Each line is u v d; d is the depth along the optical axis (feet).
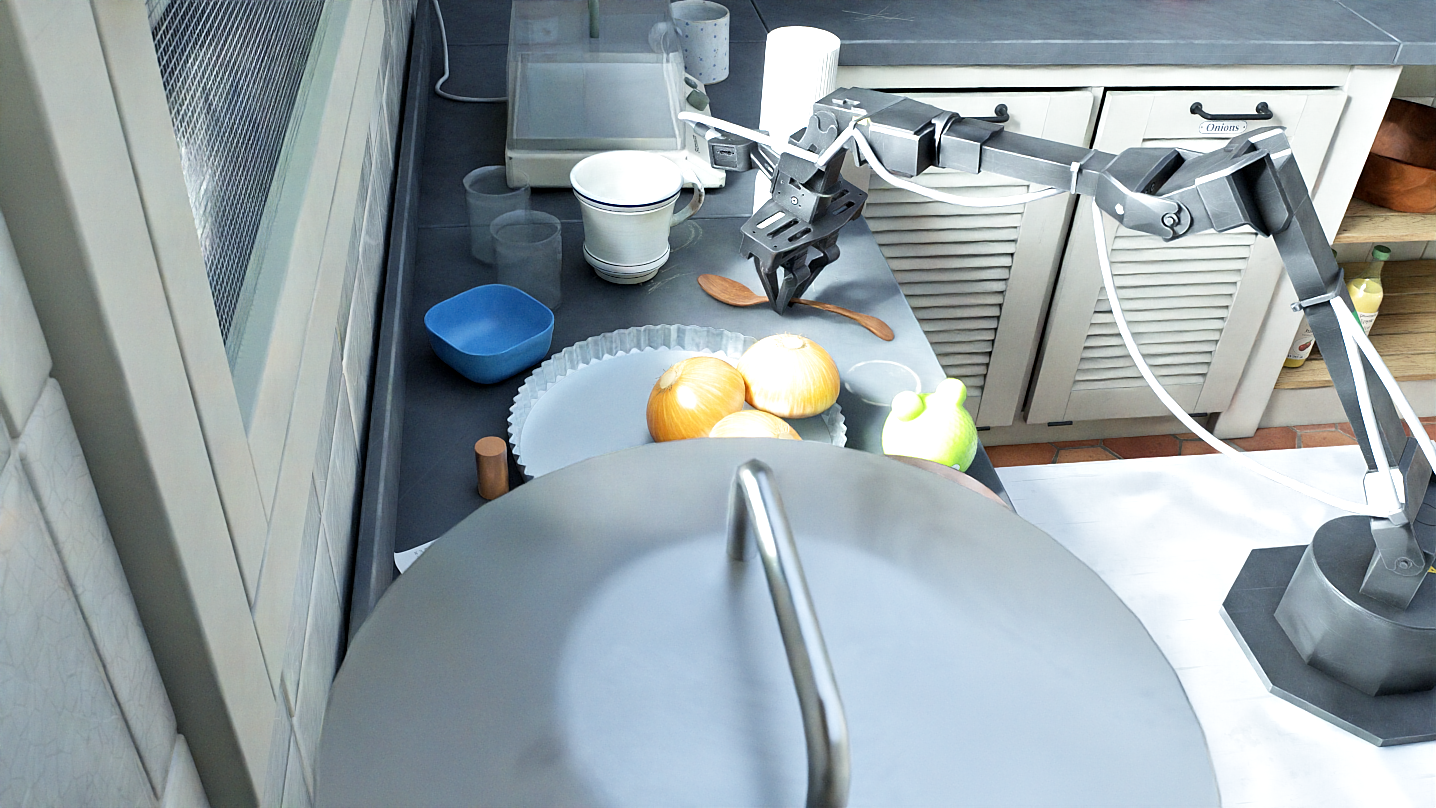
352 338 2.875
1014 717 0.820
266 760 1.492
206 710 1.324
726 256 4.101
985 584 0.931
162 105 1.202
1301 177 2.753
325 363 2.125
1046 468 3.684
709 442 1.081
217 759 1.378
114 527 1.147
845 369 3.611
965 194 6.492
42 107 0.895
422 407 3.356
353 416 2.824
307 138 2.188
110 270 1.023
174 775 1.301
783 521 0.800
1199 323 7.334
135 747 1.196
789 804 0.751
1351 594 2.935
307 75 2.414
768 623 0.870
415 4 5.484
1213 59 6.163
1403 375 8.054
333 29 2.619
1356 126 6.678
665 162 3.891
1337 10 6.635
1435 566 3.031
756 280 3.987
